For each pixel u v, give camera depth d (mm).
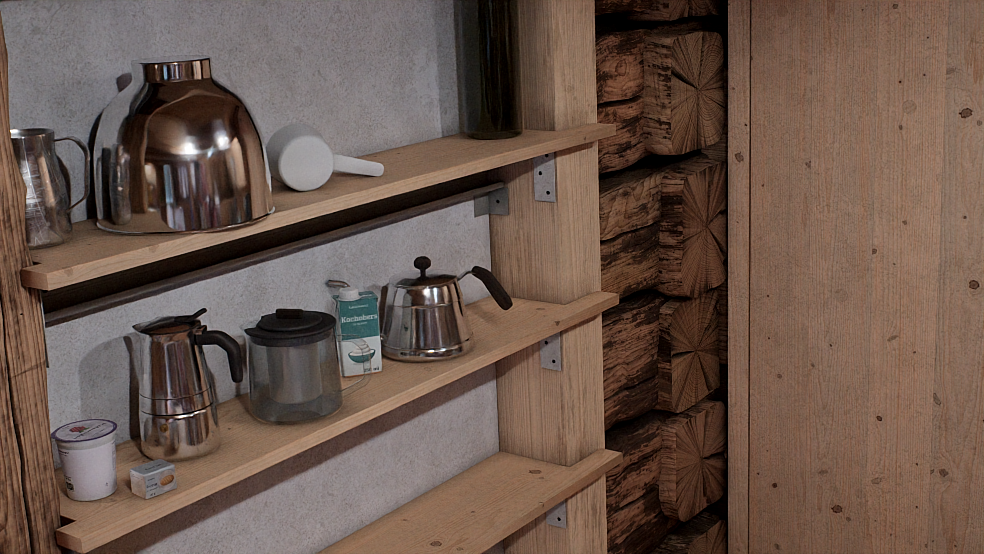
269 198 1565
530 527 2355
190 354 1586
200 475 1555
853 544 2616
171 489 1514
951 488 2470
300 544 1962
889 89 2370
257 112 1796
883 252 2445
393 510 2128
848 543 2622
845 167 2451
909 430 2493
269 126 1817
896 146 2386
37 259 1394
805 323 2570
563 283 2204
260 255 1781
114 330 1644
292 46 1836
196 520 1790
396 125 2032
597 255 2280
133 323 1667
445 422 2217
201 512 1795
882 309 2471
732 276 2640
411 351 1929
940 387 2439
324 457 1984
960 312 2385
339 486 2018
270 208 1569
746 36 2507
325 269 1940
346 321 1860
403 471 2141
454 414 2235
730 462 2740
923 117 2345
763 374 2649
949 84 2306
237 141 1504
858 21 2375
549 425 2279
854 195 2453
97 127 1590
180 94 1486
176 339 1573
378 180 1765
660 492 2614
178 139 1467
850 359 2531
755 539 2747
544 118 2143
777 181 2538
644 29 2420
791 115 2491
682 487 2620
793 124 2492
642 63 2420
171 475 1511
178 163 1467
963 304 2379
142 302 1674
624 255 2419
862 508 2587
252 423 1717
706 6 2504
